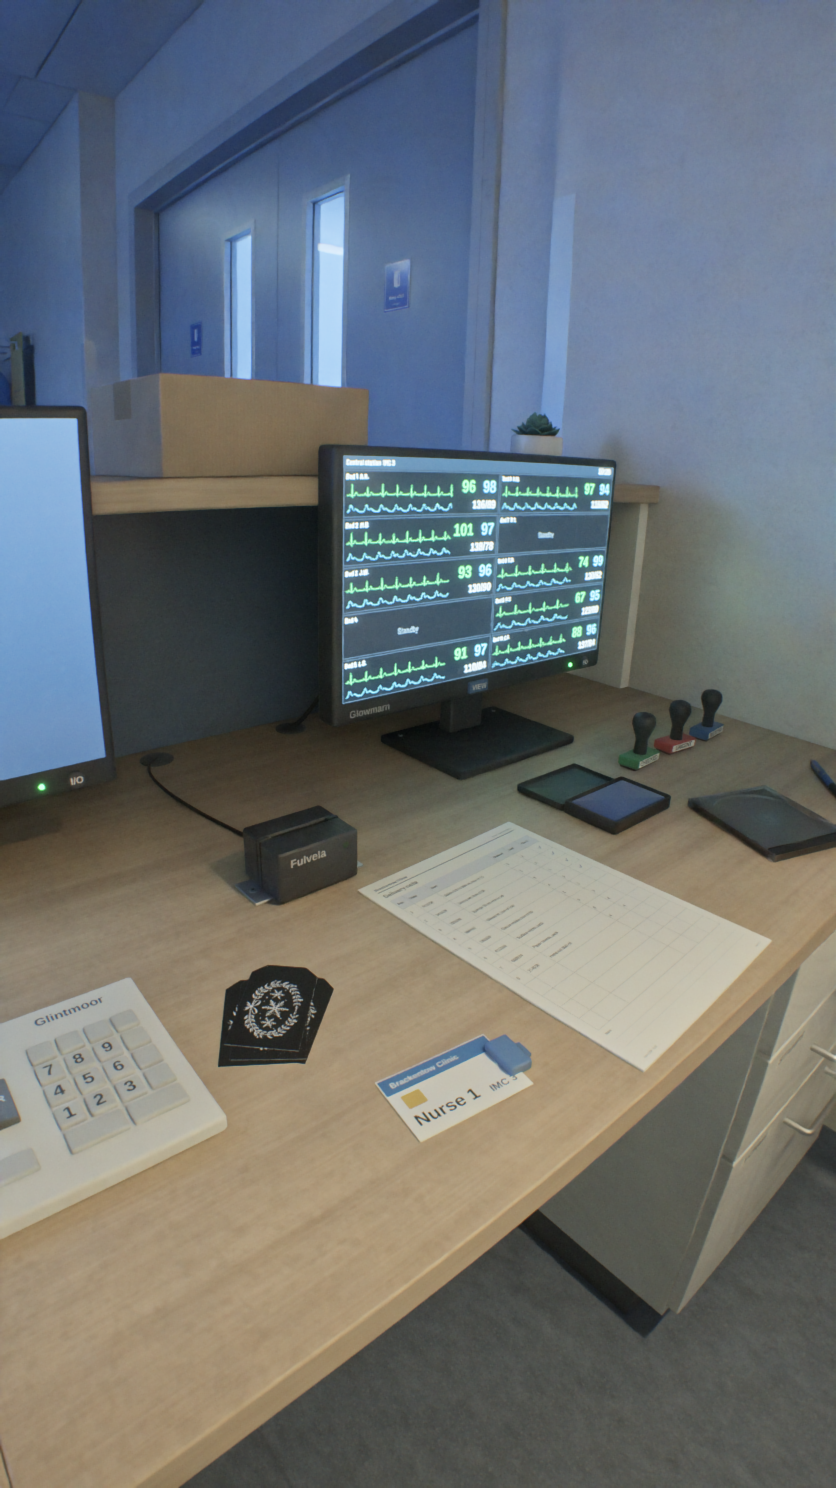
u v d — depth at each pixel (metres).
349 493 0.770
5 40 2.161
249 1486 0.738
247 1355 0.292
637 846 0.761
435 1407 0.830
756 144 0.934
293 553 1.027
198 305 2.535
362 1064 0.470
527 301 1.365
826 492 0.984
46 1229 0.341
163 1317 0.305
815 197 0.895
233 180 2.215
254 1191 0.375
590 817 0.802
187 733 0.997
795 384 0.982
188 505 0.693
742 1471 0.754
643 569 1.246
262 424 0.758
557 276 1.243
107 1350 0.288
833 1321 0.919
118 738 0.934
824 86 0.849
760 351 1.009
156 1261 0.331
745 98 0.928
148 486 0.662
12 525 0.568
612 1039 0.493
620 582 1.254
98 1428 0.258
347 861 0.675
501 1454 0.779
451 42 1.449
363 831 0.777
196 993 0.528
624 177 1.101
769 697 1.115
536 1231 1.069
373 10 1.490
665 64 0.999
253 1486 0.738
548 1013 0.520
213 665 0.995
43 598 0.601
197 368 2.621
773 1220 1.082
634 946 0.595
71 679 0.636
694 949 0.590
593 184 1.146
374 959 0.576
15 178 3.337
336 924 0.619
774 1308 0.944
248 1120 0.421
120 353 2.957
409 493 0.821
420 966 0.570
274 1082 0.452
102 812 0.792
